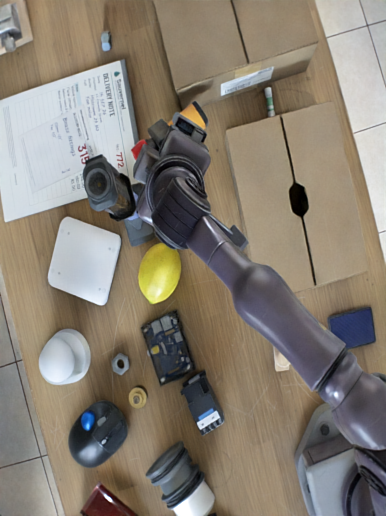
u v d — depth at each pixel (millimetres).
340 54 1881
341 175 959
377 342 1066
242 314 540
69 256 1075
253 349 1081
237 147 969
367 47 1875
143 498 1093
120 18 1098
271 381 1079
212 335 1086
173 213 566
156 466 1054
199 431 1087
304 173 963
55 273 1077
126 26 1097
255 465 1080
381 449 497
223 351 1084
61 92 1097
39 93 1100
